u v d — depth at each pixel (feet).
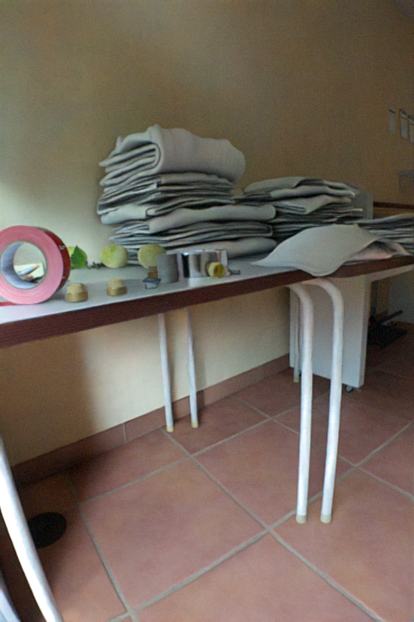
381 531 2.836
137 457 4.158
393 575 2.386
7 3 2.825
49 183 3.450
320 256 2.396
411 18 8.567
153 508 3.329
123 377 4.347
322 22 5.974
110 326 4.132
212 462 4.006
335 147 6.708
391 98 8.160
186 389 5.060
